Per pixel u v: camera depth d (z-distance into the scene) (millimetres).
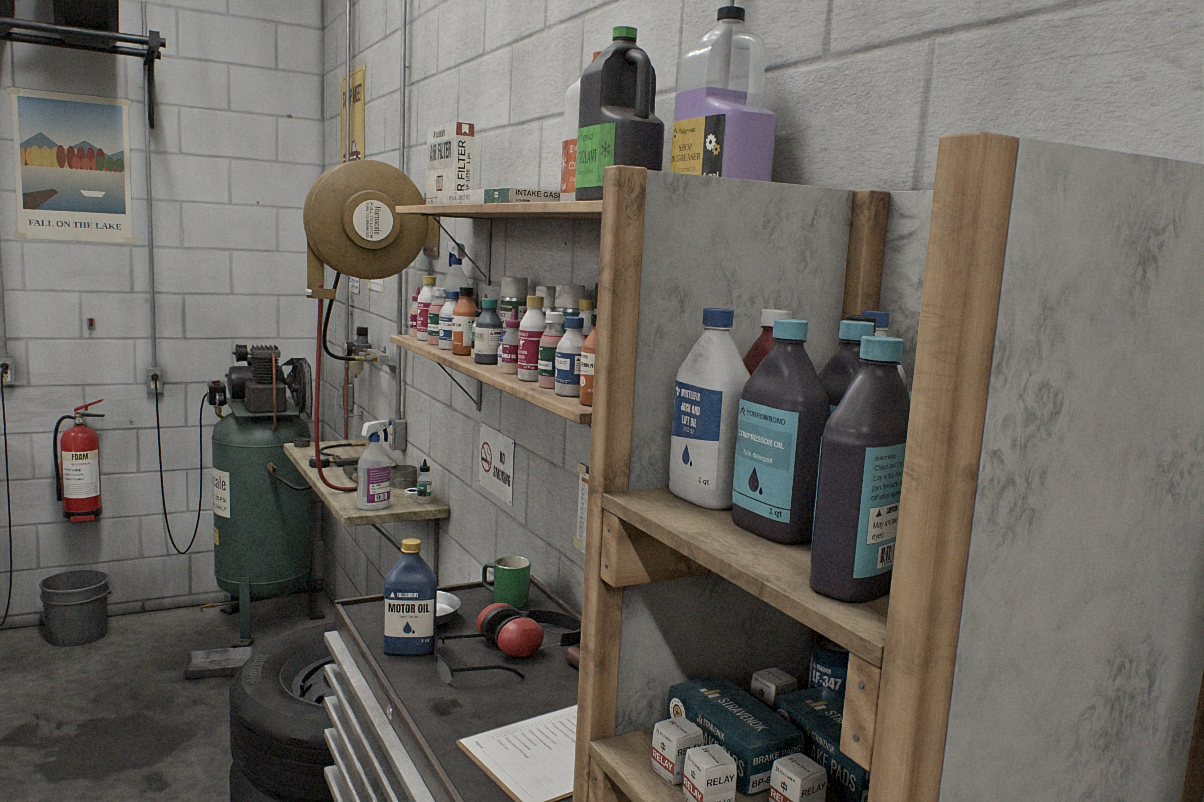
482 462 2678
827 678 1255
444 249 2917
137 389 4212
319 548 4728
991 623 719
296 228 4412
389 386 3531
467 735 1562
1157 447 781
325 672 2054
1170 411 781
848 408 798
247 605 4105
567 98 1843
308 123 4357
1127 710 829
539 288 2080
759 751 1068
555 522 2261
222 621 4341
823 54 1379
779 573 874
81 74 3907
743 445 995
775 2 1470
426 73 3014
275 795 2291
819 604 802
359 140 3797
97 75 3934
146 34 3967
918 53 1220
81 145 3950
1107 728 819
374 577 3835
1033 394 696
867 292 1265
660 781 1096
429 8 2967
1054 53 1048
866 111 1305
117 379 4167
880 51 1281
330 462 3385
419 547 1828
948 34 1180
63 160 3929
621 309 1092
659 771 1108
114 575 4301
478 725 1596
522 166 2362
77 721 3420
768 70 1495
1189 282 763
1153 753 862
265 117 4266
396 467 3200
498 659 1848
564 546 2221
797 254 1236
